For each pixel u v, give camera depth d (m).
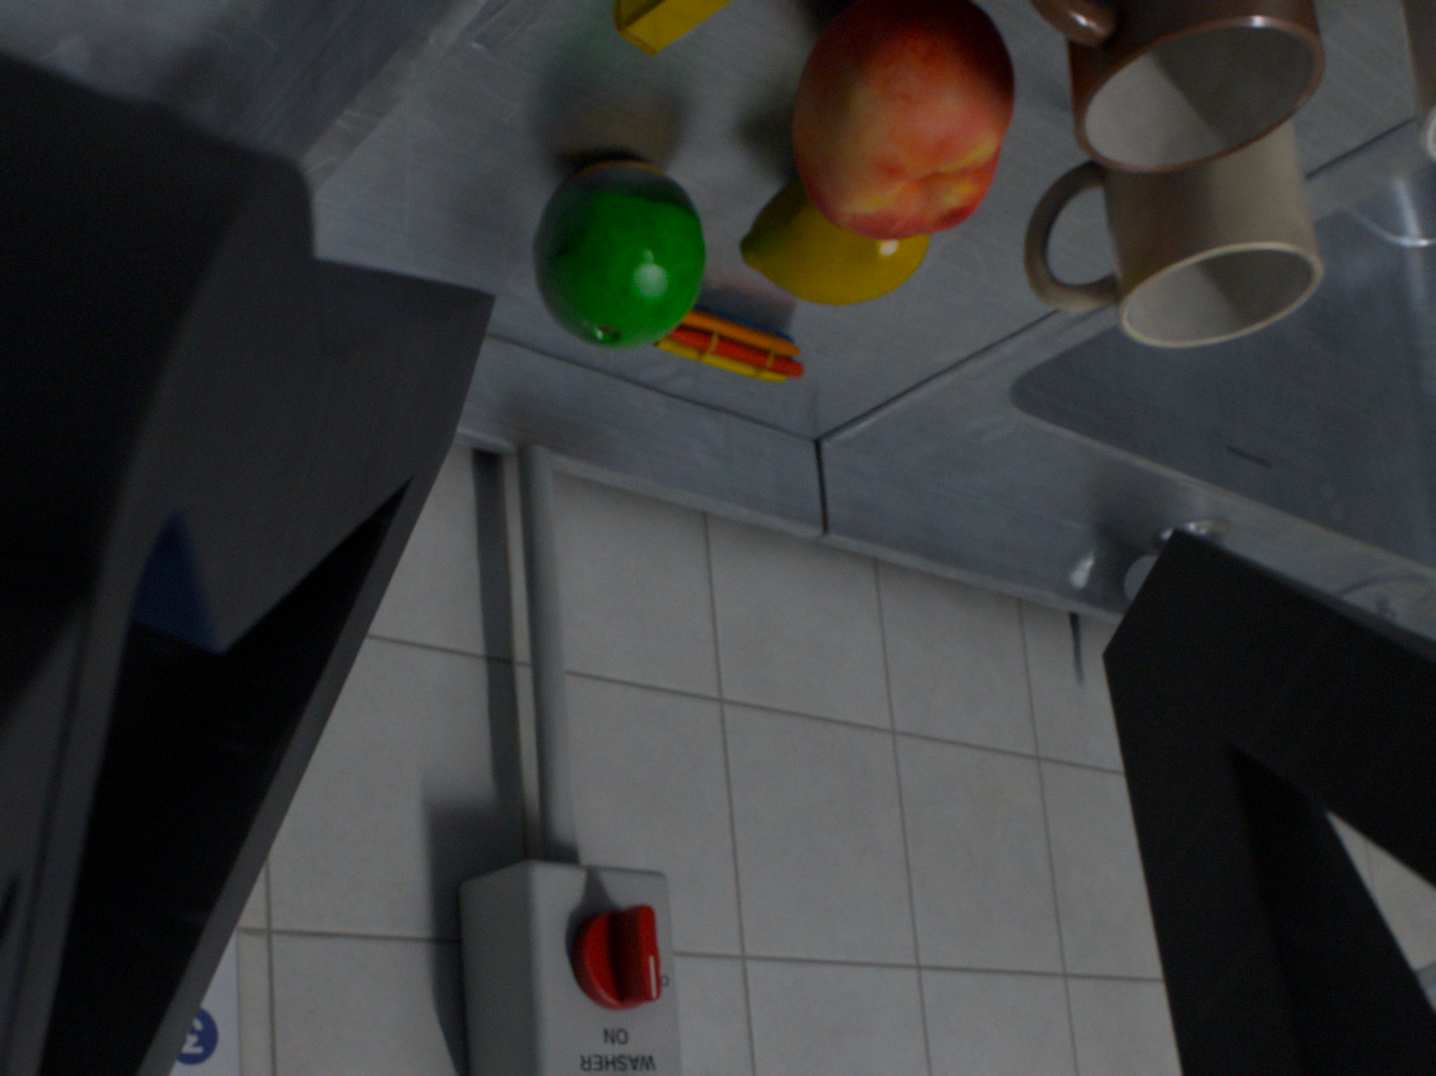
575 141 0.733
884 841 1.049
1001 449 1.070
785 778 1.004
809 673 1.036
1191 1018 0.101
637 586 0.958
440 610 0.867
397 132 0.718
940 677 1.116
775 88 0.707
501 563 0.899
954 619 1.138
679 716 0.959
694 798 0.954
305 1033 0.772
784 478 1.012
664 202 0.722
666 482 0.948
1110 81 0.622
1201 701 0.107
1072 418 1.061
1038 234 0.745
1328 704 0.095
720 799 0.967
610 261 0.718
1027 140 0.753
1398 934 1.442
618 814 0.916
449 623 0.869
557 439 0.903
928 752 1.093
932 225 0.672
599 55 0.679
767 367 0.891
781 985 0.969
